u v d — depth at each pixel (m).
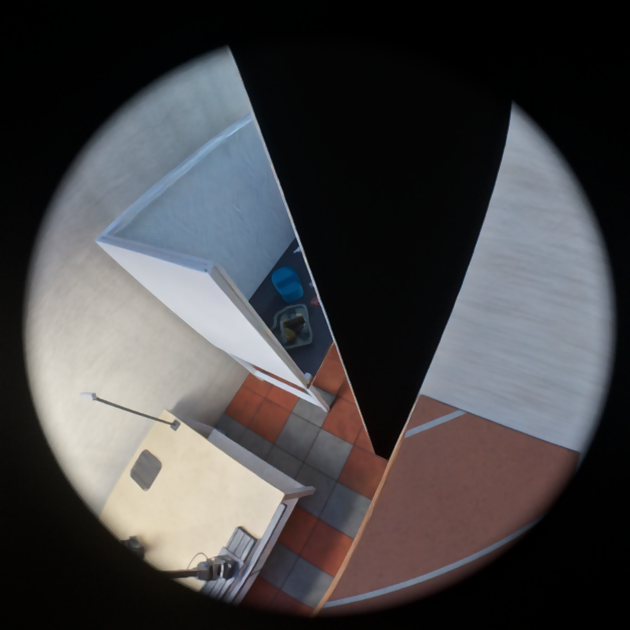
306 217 0.168
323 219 0.163
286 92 0.104
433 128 0.091
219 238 1.601
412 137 0.098
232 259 1.751
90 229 1.074
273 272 2.131
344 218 0.154
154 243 1.247
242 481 1.327
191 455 1.457
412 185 0.116
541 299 0.130
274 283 1.928
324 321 1.767
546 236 0.102
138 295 1.397
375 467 1.919
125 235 1.108
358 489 1.862
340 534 1.722
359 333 0.278
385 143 0.105
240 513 1.242
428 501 0.276
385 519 0.275
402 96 0.086
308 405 2.288
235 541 1.139
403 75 0.079
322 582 1.566
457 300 0.165
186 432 1.541
